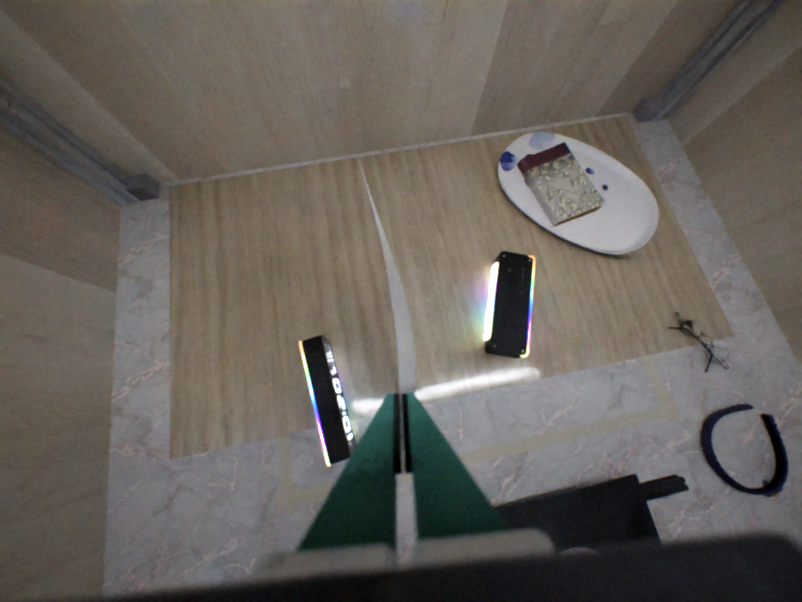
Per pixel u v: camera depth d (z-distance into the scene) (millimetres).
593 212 656
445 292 608
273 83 513
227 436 529
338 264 620
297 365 564
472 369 569
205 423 534
